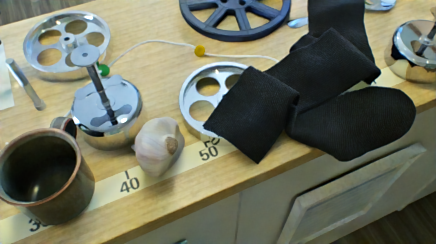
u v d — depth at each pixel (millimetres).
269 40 563
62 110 496
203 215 491
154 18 590
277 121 456
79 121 438
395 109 489
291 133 458
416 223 1341
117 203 426
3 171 383
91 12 598
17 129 480
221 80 506
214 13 577
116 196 430
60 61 525
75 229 411
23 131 479
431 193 1402
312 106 486
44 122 486
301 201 581
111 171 448
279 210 635
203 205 445
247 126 451
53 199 364
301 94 499
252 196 497
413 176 915
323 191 590
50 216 386
